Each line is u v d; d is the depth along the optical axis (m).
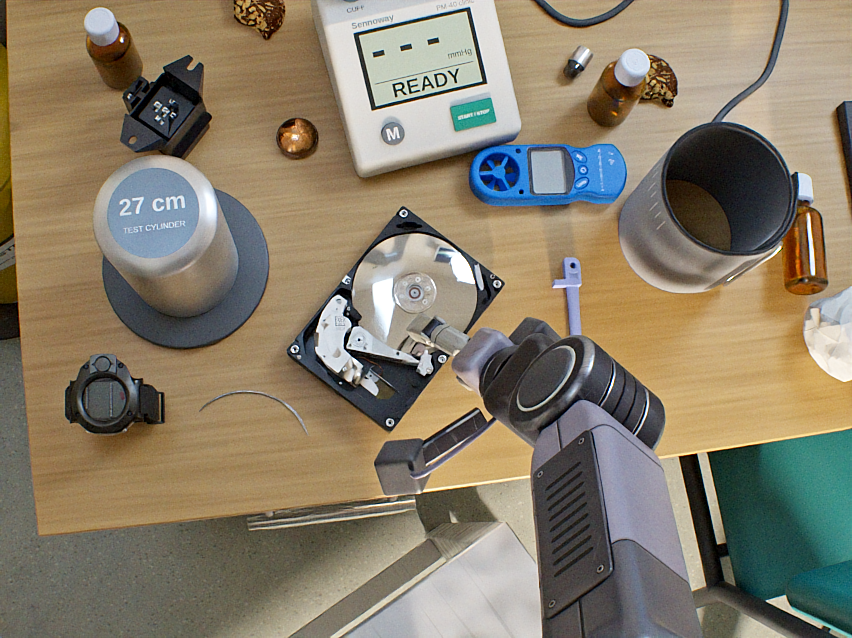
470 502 1.619
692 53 0.963
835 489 1.171
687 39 0.965
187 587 1.571
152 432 0.877
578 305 0.907
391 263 0.889
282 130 0.914
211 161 0.917
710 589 1.193
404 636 0.932
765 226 0.846
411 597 0.938
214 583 1.575
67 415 0.809
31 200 0.902
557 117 0.943
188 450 0.876
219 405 0.884
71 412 0.802
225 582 1.576
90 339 0.886
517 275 0.918
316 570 1.588
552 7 0.961
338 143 0.927
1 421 1.593
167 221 0.743
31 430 0.870
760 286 0.930
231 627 1.566
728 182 0.900
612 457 0.484
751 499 1.163
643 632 0.392
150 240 0.740
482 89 0.886
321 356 0.873
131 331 0.889
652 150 0.944
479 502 1.619
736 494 1.165
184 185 0.748
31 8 0.931
